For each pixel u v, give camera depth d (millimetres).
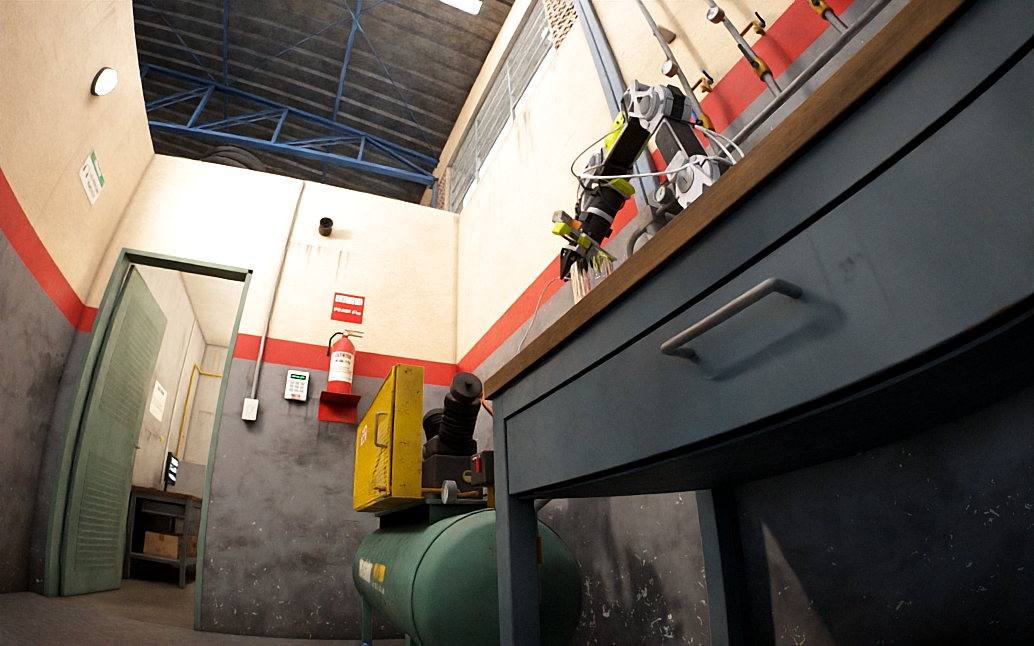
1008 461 413
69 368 1882
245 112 4388
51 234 1586
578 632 1297
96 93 1631
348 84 4062
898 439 560
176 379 4096
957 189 192
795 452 478
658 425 420
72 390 1849
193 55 3622
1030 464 376
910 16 201
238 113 4401
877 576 569
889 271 235
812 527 719
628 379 476
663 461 427
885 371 234
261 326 2507
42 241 1517
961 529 458
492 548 965
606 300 517
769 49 960
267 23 3472
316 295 2745
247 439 2205
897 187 232
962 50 174
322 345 2624
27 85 1090
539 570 876
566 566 1022
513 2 3256
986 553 403
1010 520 383
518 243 2312
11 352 1353
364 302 2864
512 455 700
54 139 1420
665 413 415
